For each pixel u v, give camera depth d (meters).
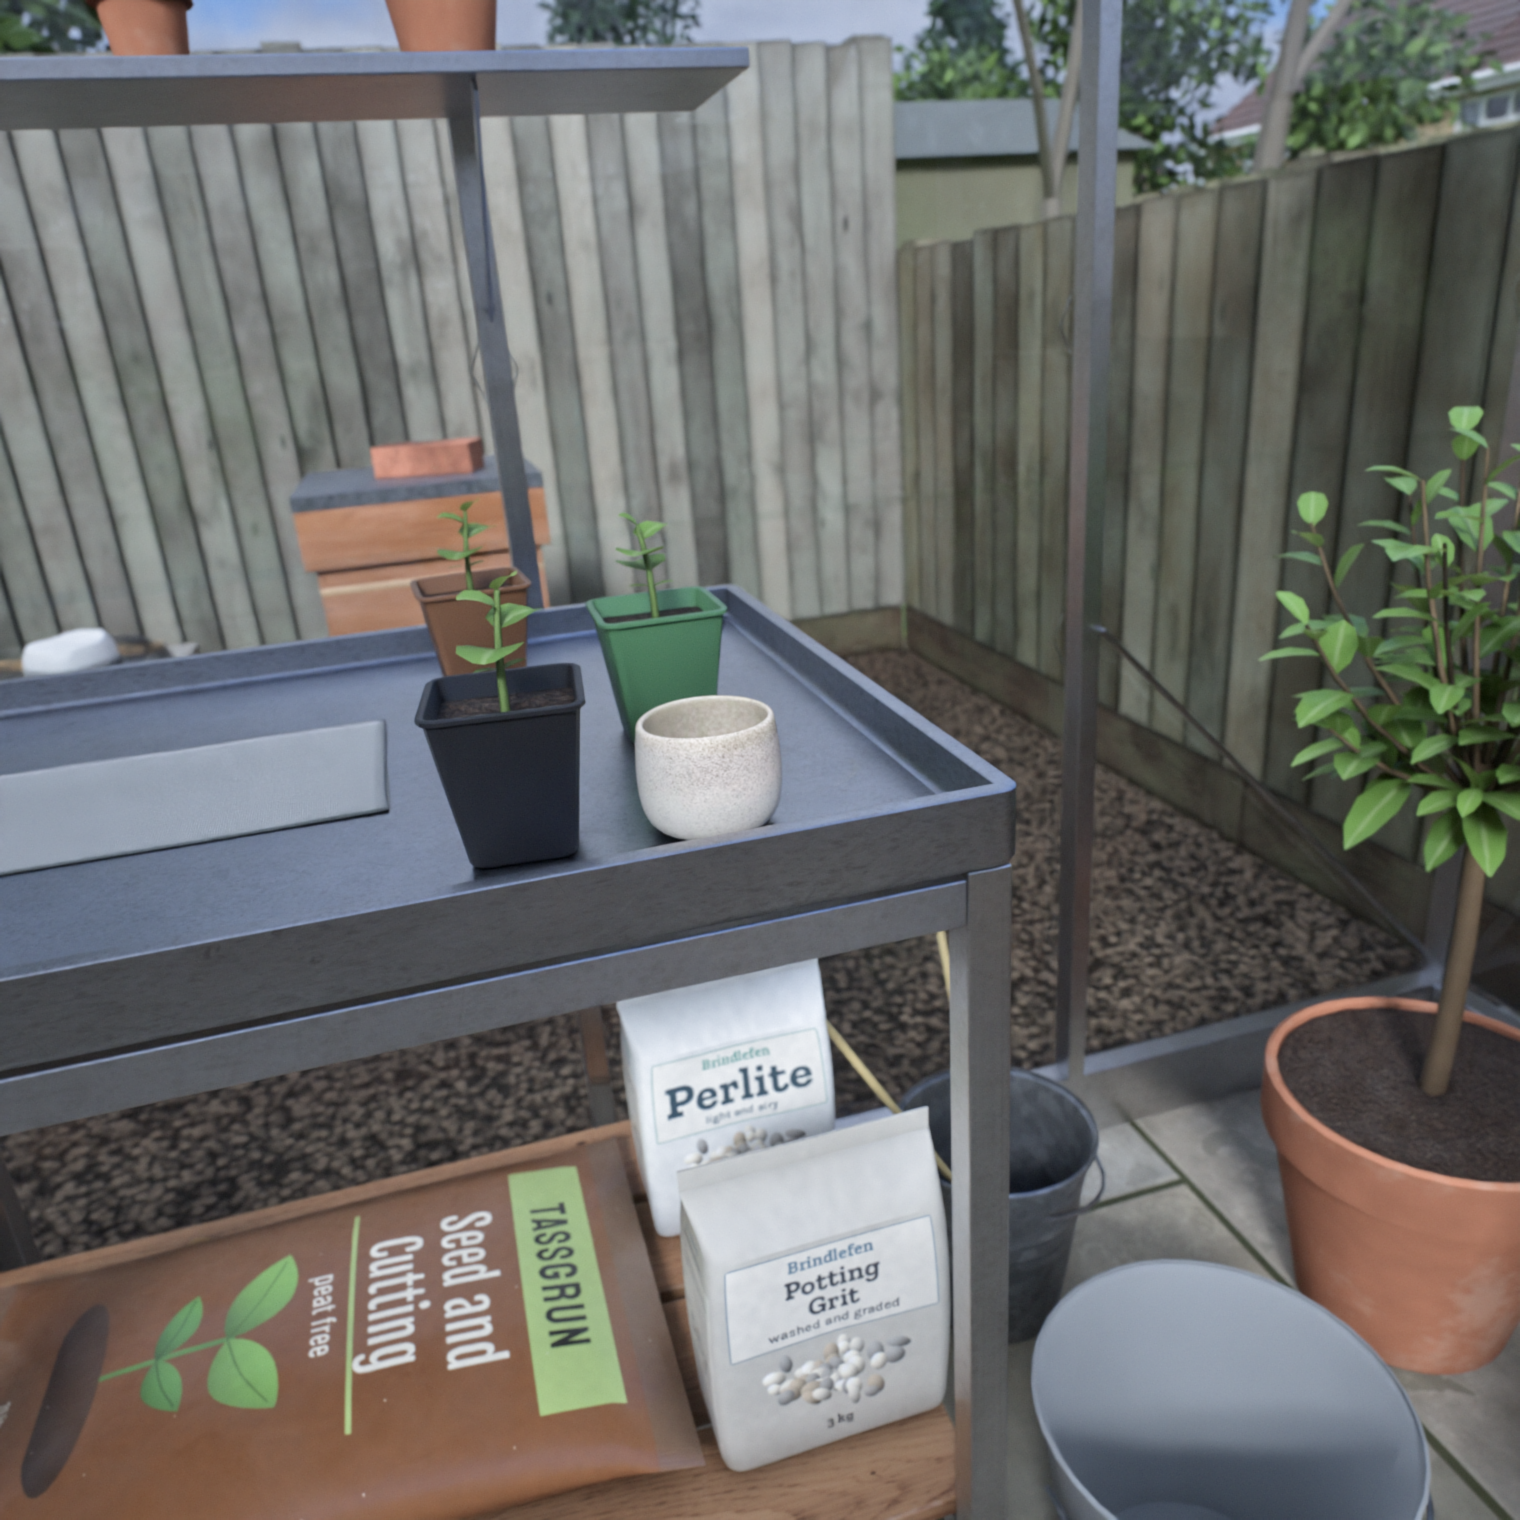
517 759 0.618
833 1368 0.880
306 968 0.546
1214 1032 1.617
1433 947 1.690
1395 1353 1.203
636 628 0.777
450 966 0.567
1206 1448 1.071
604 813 0.712
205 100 0.841
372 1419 0.876
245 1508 0.826
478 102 0.841
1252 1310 1.021
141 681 1.031
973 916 0.653
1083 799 1.397
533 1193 1.109
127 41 0.807
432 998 0.574
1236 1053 1.619
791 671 0.967
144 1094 0.548
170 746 0.897
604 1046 1.318
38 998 0.515
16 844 0.724
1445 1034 1.161
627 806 0.720
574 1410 0.889
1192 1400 1.064
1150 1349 1.056
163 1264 1.047
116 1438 0.873
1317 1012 1.327
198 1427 0.875
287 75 0.787
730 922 0.617
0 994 0.510
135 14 0.800
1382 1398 0.921
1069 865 1.439
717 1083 1.079
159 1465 0.851
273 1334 0.947
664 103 0.980
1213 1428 1.064
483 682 0.680
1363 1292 1.187
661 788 0.643
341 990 0.555
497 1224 1.063
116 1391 0.911
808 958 0.630
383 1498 0.836
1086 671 1.340
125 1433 0.877
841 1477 0.882
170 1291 1.004
